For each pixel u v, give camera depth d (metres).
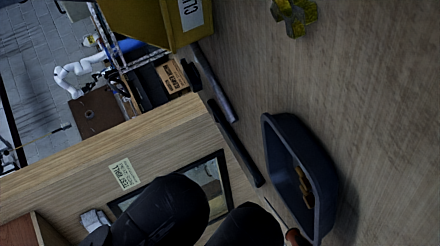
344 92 0.295
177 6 0.470
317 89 0.332
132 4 0.555
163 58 6.477
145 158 1.716
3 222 1.624
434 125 0.222
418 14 0.198
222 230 0.170
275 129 0.379
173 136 1.690
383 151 0.281
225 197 2.257
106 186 1.741
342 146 0.335
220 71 0.593
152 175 1.826
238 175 2.159
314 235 0.409
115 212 1.897
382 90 0.252
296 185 0.465
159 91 6.579
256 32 0.401
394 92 0.242
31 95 6.757
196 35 0.524
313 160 0.361
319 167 0.358
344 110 0.306
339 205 0.396
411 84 0.225
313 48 0.309
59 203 1.688
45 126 6.451
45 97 6.714
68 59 7.048
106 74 4.000
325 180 0.356
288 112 0.414
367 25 0.238
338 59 0.283
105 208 1.855
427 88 0.215
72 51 7.126
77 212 1.786
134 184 1.816
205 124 1.724
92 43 6.872
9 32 7.464
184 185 0.153
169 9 0.469
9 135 6.645
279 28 0.349
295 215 0.451
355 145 0.314
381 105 0.259
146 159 1.724
